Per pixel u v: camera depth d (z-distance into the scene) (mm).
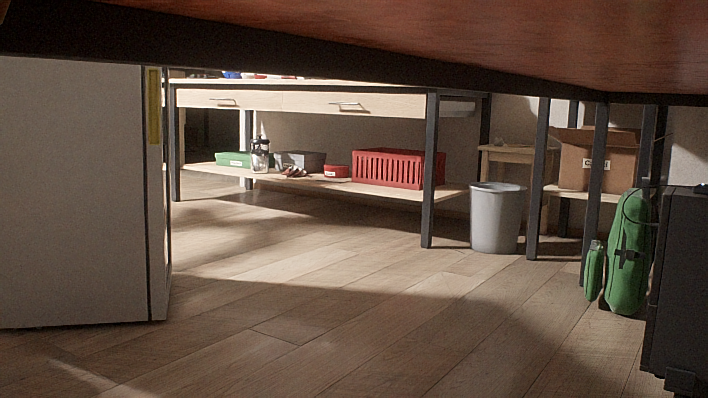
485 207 2493
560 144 2916
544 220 2922
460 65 908
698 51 560
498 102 3067
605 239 2837
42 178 1476
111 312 1581
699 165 1933
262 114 3993
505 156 2749
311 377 1352
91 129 1488
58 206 1498
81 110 1473
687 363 1216
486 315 1788
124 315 1592
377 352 1500
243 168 3456
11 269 1493
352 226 2986
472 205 2556
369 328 1657
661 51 580
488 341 1592
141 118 1516
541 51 642
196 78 3243
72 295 1546
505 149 2717
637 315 1820
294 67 569
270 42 536
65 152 1480
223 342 1527
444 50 680
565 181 2475
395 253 2486
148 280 1609
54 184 1486
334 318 1725
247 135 3973
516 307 1867
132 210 1550
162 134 1569
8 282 1496
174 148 3434
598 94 1879
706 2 310
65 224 1510
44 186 1481
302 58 578
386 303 1867
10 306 1507
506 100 3042
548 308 1865
